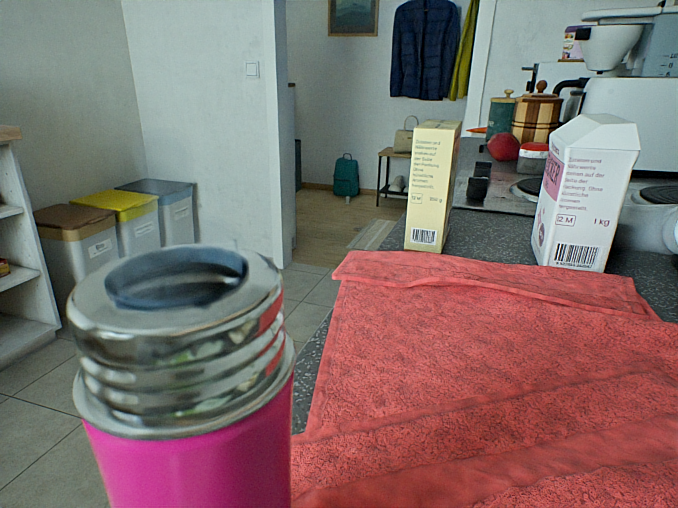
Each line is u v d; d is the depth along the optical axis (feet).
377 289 1.525
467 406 0.994
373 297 1.472
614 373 1.111
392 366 1.140
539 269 1.633
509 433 0.925
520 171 3.249
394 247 1.913
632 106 3.024
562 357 1.189
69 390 5.495
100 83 7.735
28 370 5.836
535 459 0.853
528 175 3.121
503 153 3.525
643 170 3.133
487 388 1.071
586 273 1.587
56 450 4.673
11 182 5.542
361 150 13.371
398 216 11.891
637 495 0.774
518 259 1.818
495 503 0.750
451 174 1.757
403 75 11.995
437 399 1.032
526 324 1.333
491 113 4.420
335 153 13.674
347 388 1.060
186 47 7.806
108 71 7.852
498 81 6.408
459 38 11.496
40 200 7.032
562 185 1.541
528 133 3.777
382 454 0.865
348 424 0.937
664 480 0.802
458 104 12.045
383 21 11.939
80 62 7.340
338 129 13.377
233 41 7.488
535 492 0.766
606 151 1.468
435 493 0.757
